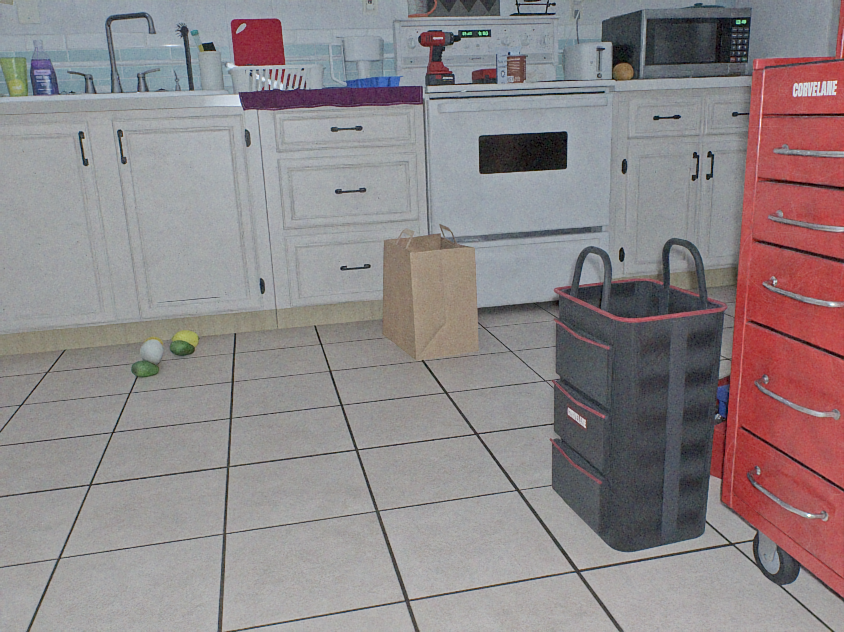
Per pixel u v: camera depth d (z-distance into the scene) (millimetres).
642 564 1383
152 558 1468
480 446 1898
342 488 1713
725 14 3212
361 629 1240
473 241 3022
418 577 1373
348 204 2893
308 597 1329
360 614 1277
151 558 1469
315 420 2105
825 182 1019
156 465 1868
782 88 1086
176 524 1589
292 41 3259
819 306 1053
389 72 3381
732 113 3137
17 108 2537
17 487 1783
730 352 2527
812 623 1210
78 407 2277
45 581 1408
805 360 1091
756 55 3518
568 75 3450
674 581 1330
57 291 2741
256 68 2961
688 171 3164
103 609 1320
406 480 1738
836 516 1060
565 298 1481
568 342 1468
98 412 2231
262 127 2766
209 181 2761
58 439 2051
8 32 3028
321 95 2728
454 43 3350
